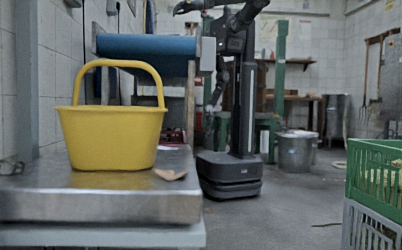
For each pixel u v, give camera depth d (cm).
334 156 372.2
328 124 434.8
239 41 188.7
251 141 199.6
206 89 334.7
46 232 49.6
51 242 49.7
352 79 444.2
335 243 133.1
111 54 125.9
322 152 402.7
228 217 161.2
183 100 243.6
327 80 472.4
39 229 50.2
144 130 61.0
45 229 50.3
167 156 81.4
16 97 76.2
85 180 54.2
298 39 465.9
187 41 119.6
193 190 50.2
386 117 284.9
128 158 61.9
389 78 278.9
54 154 78.7
